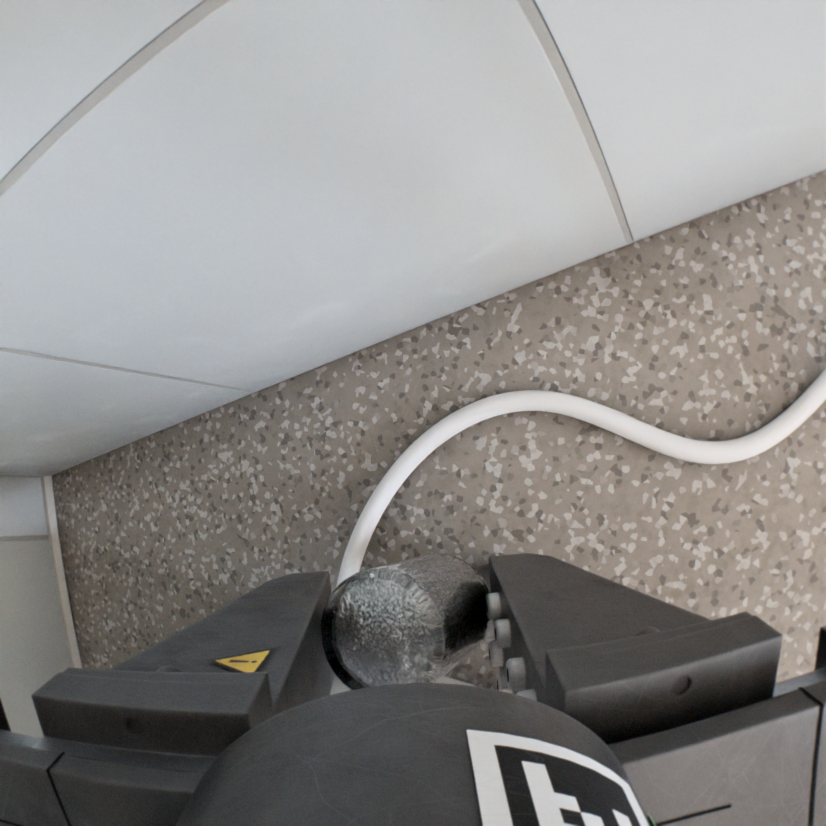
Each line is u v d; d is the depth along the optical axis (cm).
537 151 12.2
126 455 29.4
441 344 21.2
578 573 12.9
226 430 26.0
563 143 12.0
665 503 16.6
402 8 7.9
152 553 27.7
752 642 6.6
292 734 5.6
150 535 27.9
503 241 16.2
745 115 11.2
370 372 22.6
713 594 15.3
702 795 5.6
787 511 14.4
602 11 8.1
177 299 15.6
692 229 16.8
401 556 21.1
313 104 9.7
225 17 7.4
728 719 5.9
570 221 15.7
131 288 14.5
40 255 12.1
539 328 19.4
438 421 21.0
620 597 11.1
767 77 9.7
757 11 7.8
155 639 27.1
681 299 16.9
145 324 16.7
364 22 8.0
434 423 21.0
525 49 9.0
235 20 7.5
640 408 17.4
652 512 16.8
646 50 9.1
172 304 15.9
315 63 8.7
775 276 15.2
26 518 31.0
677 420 16.7
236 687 8.2
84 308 14.9
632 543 17.0
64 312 14.8
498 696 5.8
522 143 11.8
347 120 10.3
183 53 7.9
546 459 18.8
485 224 15.1
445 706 5.5
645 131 11.8
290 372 23.7
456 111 10.5
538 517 18.7
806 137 12.2
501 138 11.5
